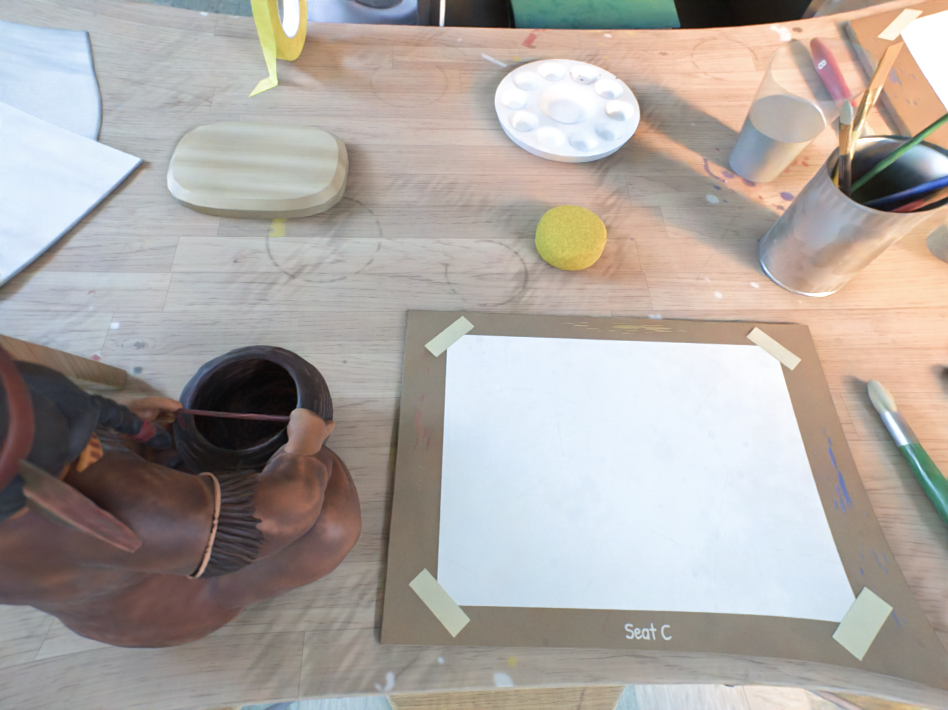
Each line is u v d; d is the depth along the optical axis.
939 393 0.508
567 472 0.450
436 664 0.388
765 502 0.447
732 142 0.654
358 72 0.683
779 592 0.415
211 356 0.492
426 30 0.728
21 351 0.394
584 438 0.465
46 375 0.207
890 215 0.458
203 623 0.362
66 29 0.676
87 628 0.339
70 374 0.426
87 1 0.700
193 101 0.643
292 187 0.566
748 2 1.052
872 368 0.517
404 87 0.674
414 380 0.483
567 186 0.609
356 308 0.522
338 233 0.564
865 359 0.522
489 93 0.676
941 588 0.432
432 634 0.391
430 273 0.546
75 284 0.520
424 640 0.389
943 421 0.495
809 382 0.500
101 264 0.532
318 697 0.377
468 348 0.500
